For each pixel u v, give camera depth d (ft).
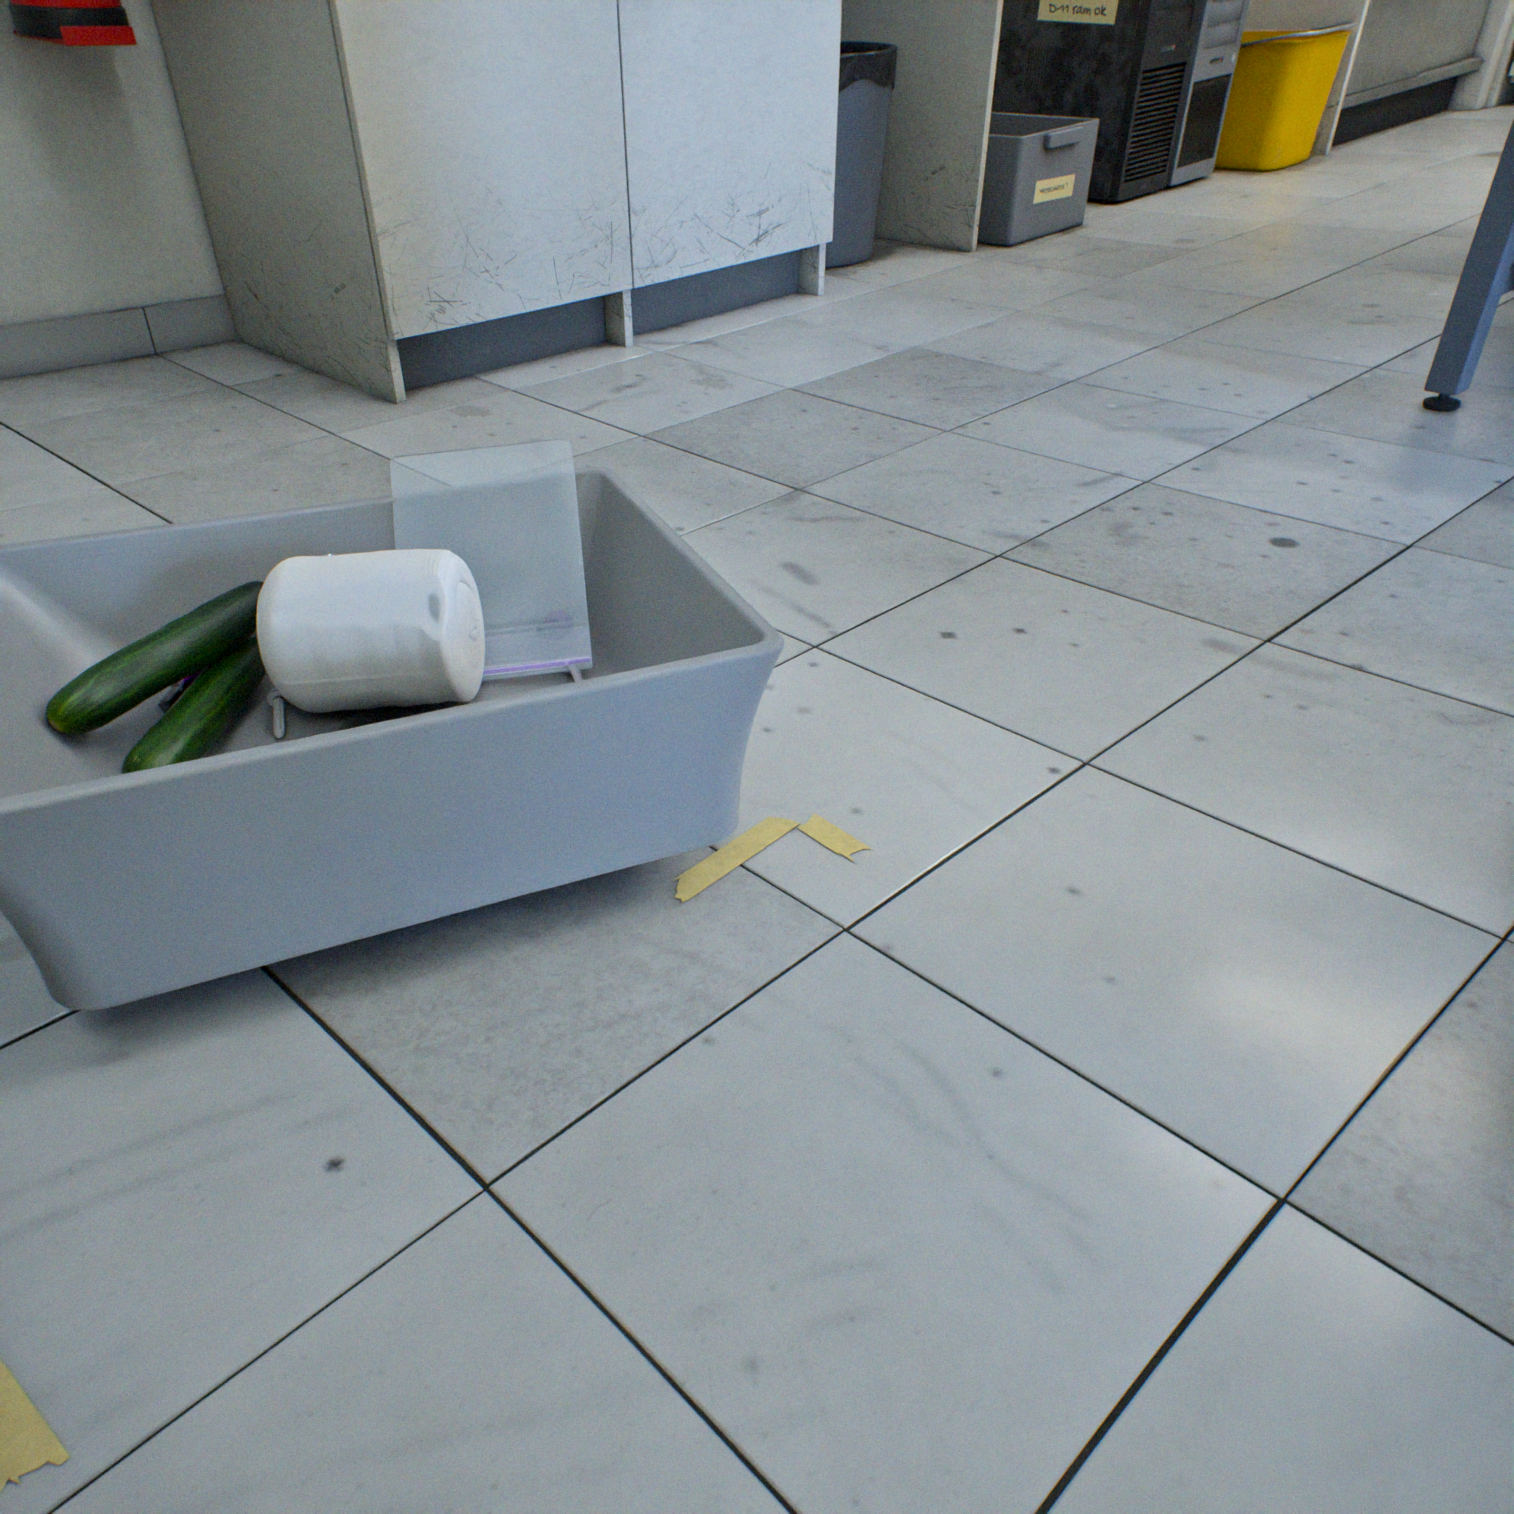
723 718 2.745
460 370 6.622
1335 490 5.077
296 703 3.120
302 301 6.531
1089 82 9.916
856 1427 1.957
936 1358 2.044
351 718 3.168
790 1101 2.473
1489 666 3.877
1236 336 6.948
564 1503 1.879
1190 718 3.659
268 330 6.914
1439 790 3.342
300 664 3.023
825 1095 2.485
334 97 5.640
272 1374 2.052
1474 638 4.025
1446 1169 2.354
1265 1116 2.445
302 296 6.511
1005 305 7.699
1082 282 8.101
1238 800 3.312
